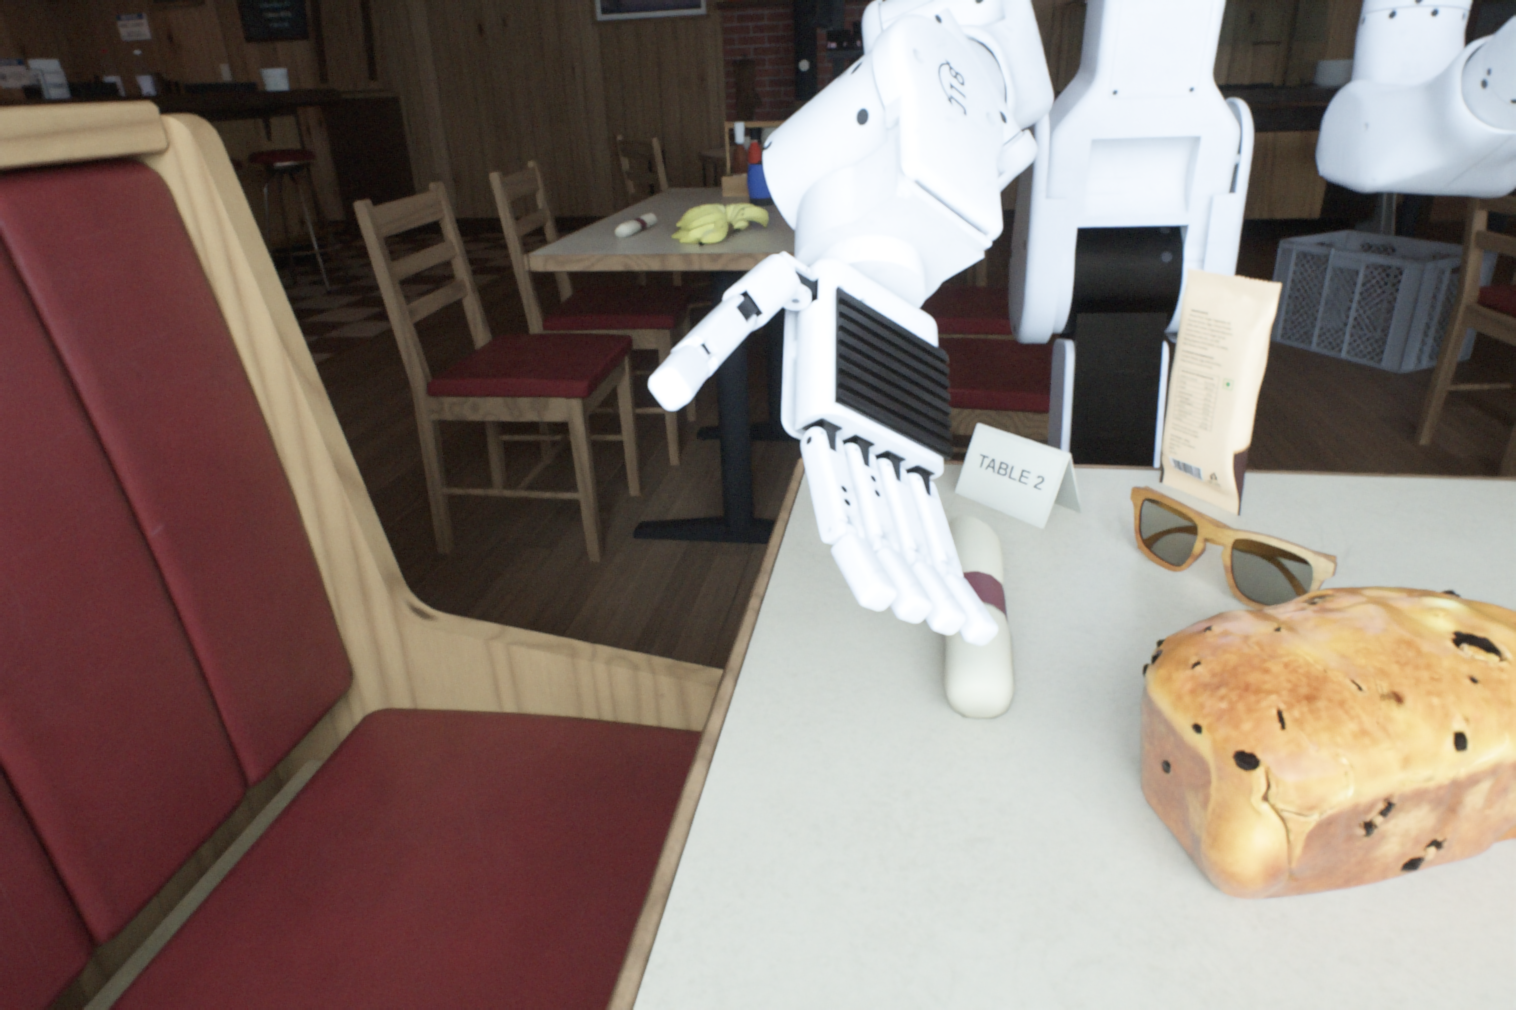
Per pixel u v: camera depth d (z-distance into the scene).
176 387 0.828
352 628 1.031
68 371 0.739
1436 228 6.126
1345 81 5.868
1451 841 0.391
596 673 0.998
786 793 0.465
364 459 3.041
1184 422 0.732
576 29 6.826
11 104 4.091
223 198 0.856
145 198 0.820
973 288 2.858
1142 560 0.667
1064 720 0.509
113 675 0.746
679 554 2.351
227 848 1.056
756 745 0.499
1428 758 0.362
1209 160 0.983
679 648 1.965
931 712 0.519
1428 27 0.867
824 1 3.559
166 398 0.816
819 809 0.454
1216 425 0.707
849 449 0.398
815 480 0.377
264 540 0.916
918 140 0.408
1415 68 0.869
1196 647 0.411
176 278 0.841
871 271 0.432
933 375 0.433
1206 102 0.956
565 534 2.481
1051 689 0.534
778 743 0.500
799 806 0.457
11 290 0.694
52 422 0.713
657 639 1.999
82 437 0.735
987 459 0.762
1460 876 0.403
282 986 0.722
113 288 0.778
